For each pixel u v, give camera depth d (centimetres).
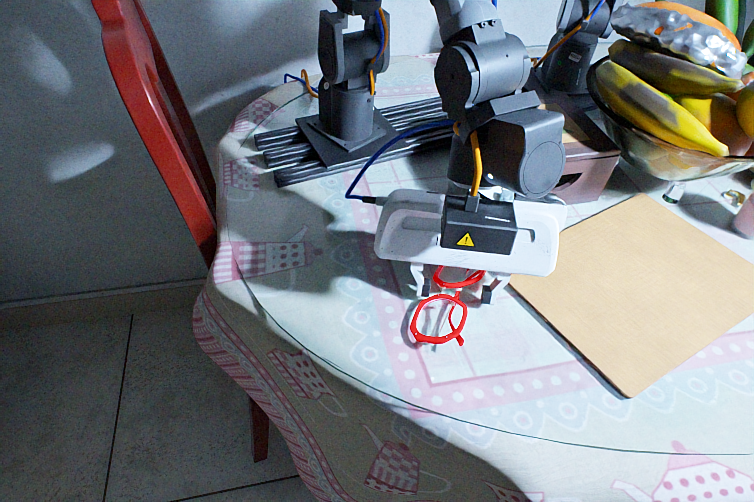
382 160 78.0
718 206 76.0
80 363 136.5
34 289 135.1
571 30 84.3
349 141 76.5
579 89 91.5
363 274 62.9
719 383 55.0
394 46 107.6
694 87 62.7
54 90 99.9
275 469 119.9
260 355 64.2
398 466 58.2
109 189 118.1
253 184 73.6
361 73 69.7
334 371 54.4
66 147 108.7
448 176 53.7
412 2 101.9
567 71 88.2
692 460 48.7
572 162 67.5
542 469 47.3
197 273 143.3
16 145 106.3
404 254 56.3
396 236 55.6
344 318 58.0
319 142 76.8
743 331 60.0
